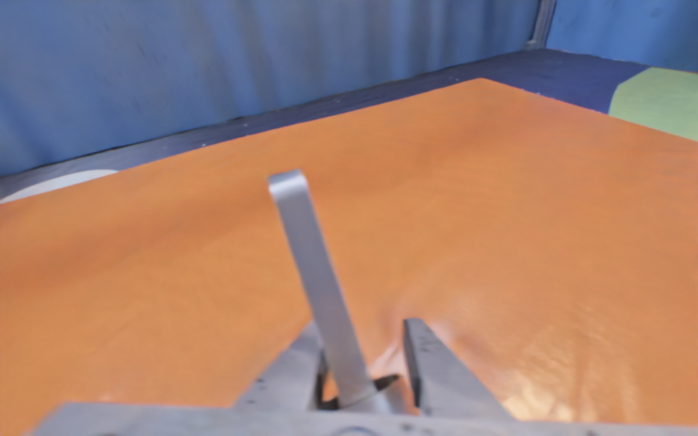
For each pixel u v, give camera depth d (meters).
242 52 0.506
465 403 0.079
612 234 0.252
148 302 0.249
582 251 0.242
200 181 0.394
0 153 0.460
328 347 0.097
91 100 0.472
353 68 0.594
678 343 0.182
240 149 0.456
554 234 0.259
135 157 0.477
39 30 0.412
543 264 0.236
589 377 0.173
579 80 0.528
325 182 0.360
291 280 0.251
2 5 0.388
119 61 0.456
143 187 0.398
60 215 0.366
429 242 0.267
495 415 0.075
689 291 0.206
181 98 0.514
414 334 0.110
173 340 0.219
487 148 0.381
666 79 0.491
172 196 0.373
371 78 0.618
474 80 0.584
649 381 0.168
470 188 0.321
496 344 0.193
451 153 0.381
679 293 0.206
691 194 0.279
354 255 0.265
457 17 0.622
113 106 0.483
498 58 0.684
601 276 0.223
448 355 0.098
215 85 0.523
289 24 0.511
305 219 0.099
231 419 0.051
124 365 0.208
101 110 0.483
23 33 0.408
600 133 0.380
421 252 0.259
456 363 0.094
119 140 0.515
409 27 0.588
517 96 0.500
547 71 0.582
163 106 0.510
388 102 0.542
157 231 0.321
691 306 0.198
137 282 0.267
